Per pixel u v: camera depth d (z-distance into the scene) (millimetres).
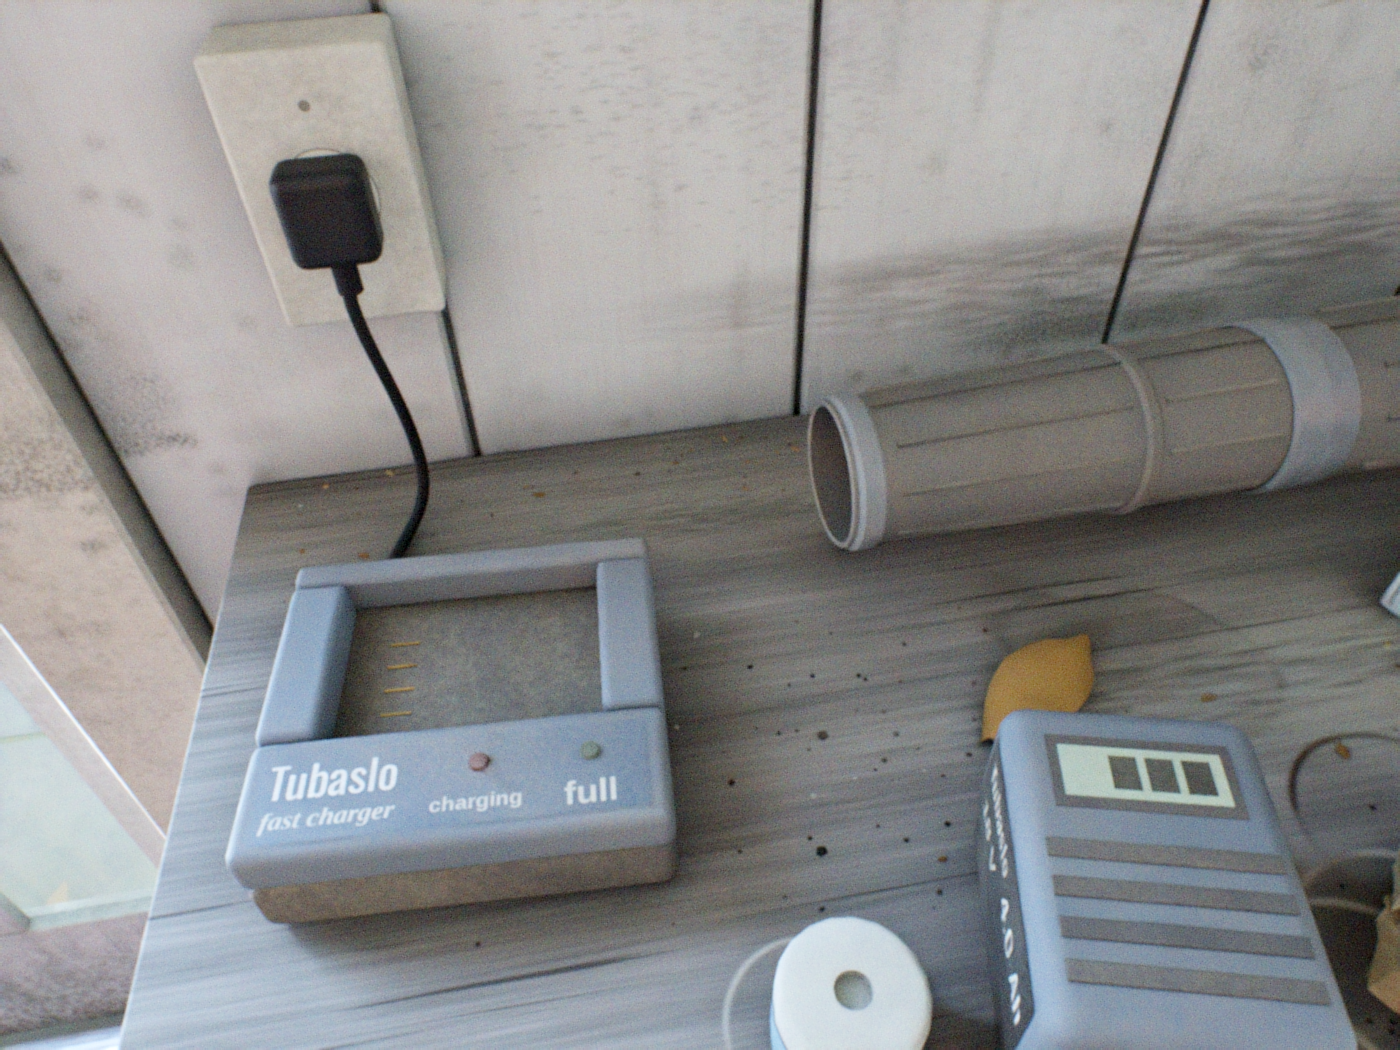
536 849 336
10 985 1025
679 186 470
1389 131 516
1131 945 268
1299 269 567
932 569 480
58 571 530
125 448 514
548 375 528
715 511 515
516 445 556
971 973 341
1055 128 482
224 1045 331
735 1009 335
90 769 817
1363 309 442
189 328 476
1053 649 424
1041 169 496
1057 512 421
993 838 326
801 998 293
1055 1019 258
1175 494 427
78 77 396
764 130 458
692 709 424
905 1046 283
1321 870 364
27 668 729
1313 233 551
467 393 541
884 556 487
